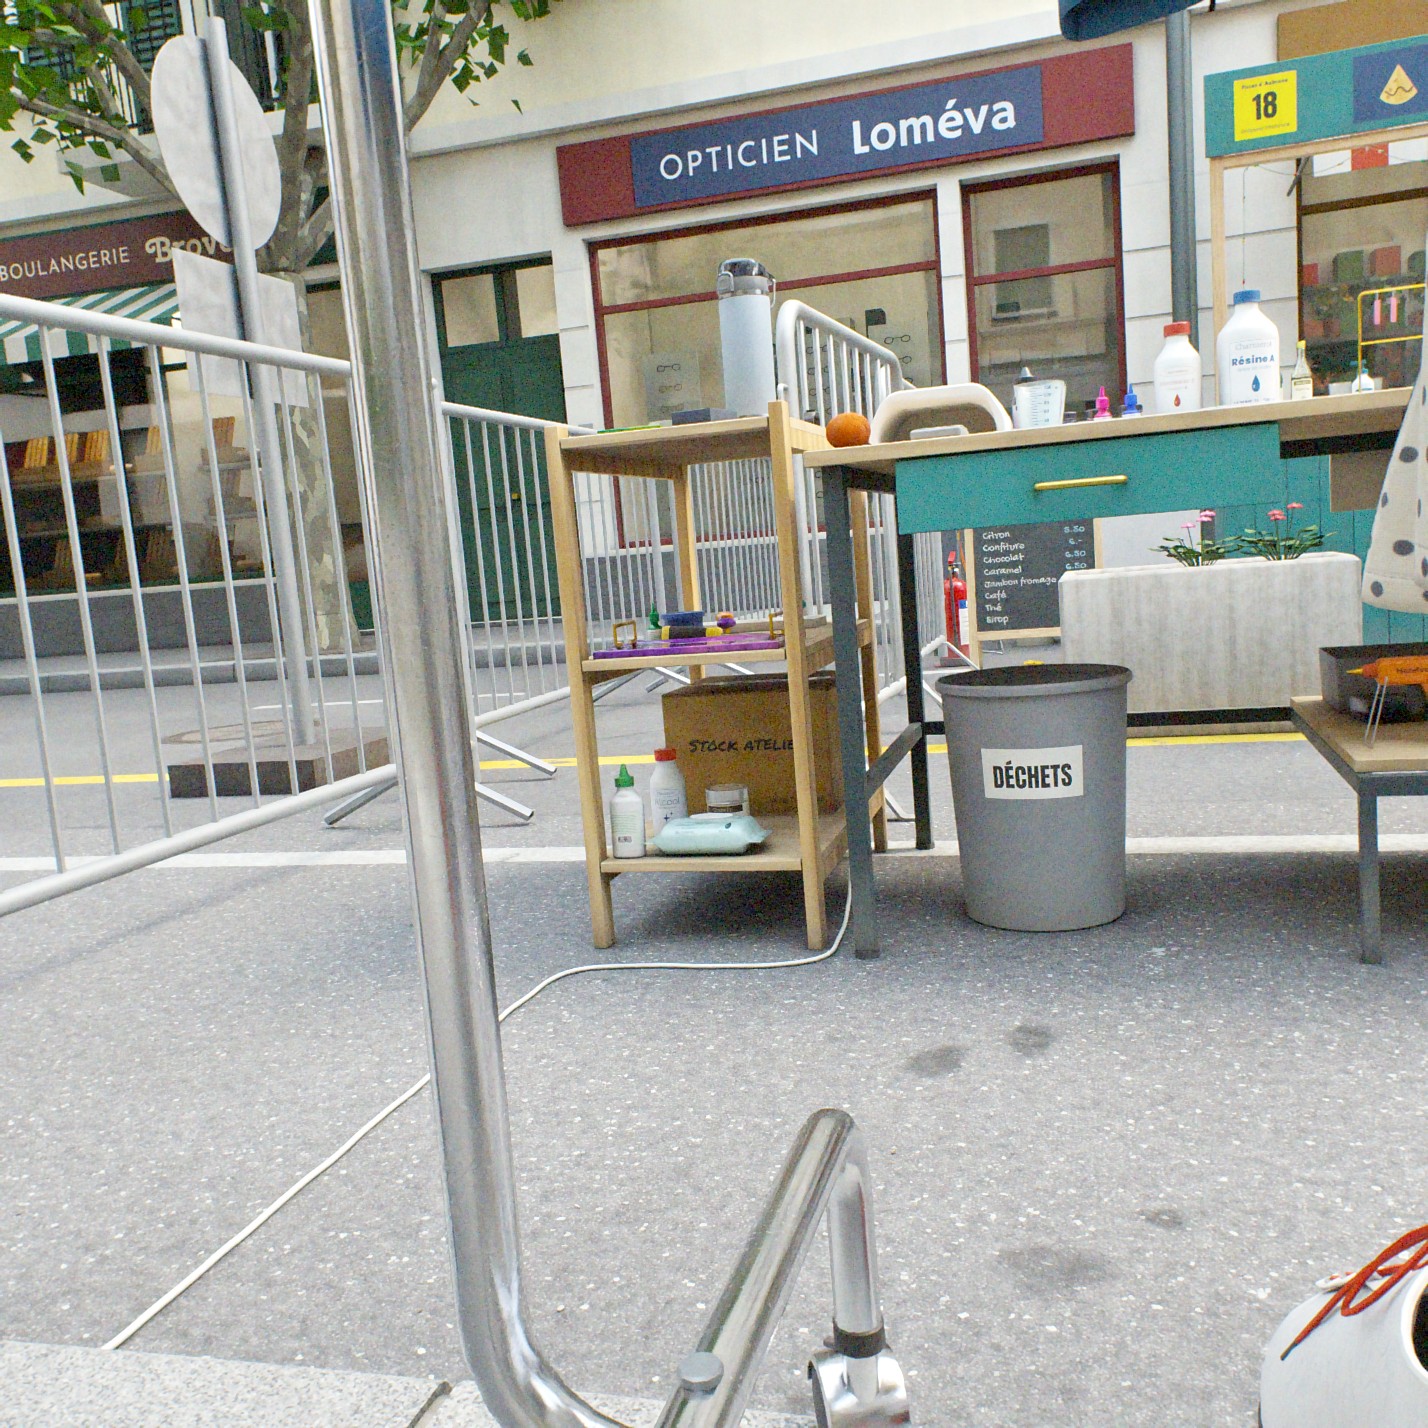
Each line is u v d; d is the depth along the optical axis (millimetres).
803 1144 615
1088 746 1980
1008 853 2022
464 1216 453
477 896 446
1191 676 3648
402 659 430
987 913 2073
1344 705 2151
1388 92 4691
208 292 4009
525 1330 465
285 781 3954
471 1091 448
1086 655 3715
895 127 9574
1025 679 2235
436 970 443
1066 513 1790
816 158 9751
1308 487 4944
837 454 1856
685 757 2394
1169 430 1736
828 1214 693
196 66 4014
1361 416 1798
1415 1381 437
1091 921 2026
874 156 9640
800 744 1991
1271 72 4778
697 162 9989
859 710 1926
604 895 2125
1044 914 2019
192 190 3964
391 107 415
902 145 9577
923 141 9535
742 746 2362
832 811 2334
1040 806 1989
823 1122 637
